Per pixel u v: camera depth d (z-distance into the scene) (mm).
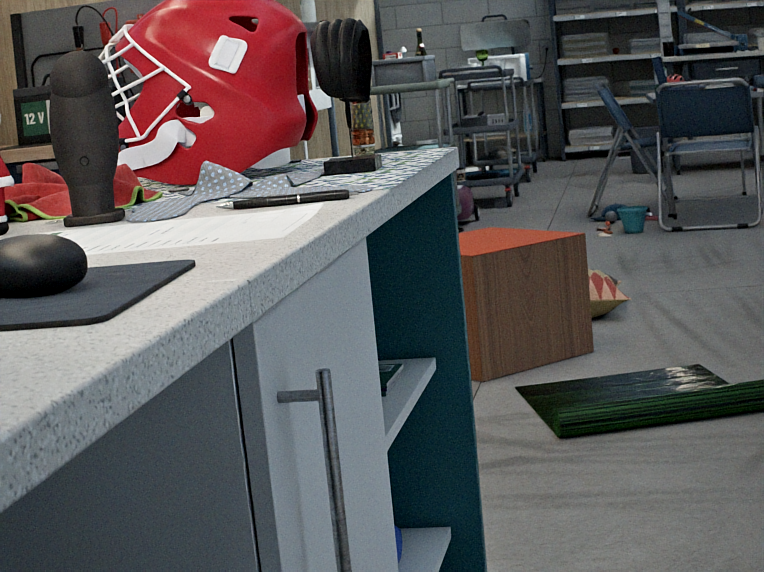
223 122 1758
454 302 2069
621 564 2876
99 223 1417
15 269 906
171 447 1095
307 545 1181
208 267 1009
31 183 1627
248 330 1070
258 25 1783
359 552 1379
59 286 914
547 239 4777
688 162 11780
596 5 12829
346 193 1411
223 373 1078
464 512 2120
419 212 2056
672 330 5131
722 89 7598
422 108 13795
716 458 3528
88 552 1123
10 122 5196
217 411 1084
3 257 912
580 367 4696
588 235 7873
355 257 1457
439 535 2090
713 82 7588
